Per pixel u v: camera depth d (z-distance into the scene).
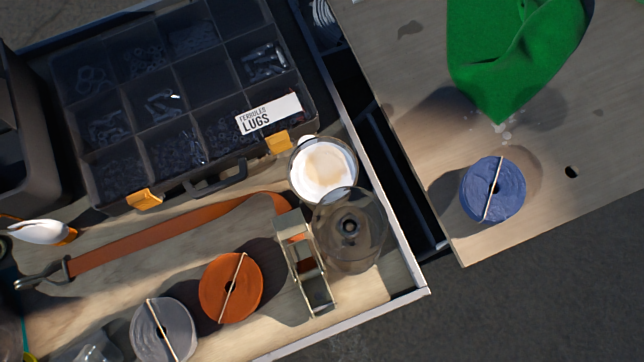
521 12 0.749
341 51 1.423
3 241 0.710
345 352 1.394
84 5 1.782
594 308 1.383
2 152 0.748
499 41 0.749
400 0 0.782
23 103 0.667
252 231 0.695
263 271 0.678
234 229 0.697
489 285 1.419
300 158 0.574
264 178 0.715
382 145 1.437
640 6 0.751
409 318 1.408
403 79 0.744
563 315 1.383
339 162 0.570
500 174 0.666
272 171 0.717
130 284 0.685
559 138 0.702
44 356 0.666
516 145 0.703
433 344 1.385
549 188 0.683
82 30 0.786
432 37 0.760
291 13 0.787
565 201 0.677
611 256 1.419
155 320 0.644
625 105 0.709
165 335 0.663
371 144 1.562
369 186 0.701
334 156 0.572
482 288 1.418
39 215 0.712
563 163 0.692
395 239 0.670
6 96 0.636
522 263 1.430
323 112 0.738
